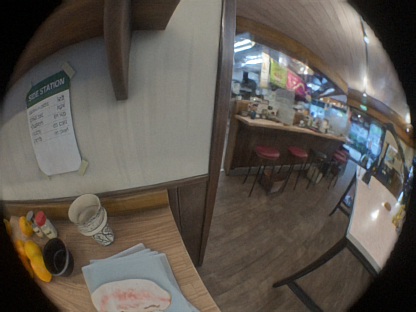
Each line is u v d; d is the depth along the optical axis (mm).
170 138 270
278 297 457
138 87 195
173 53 190
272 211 1324
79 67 117
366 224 188
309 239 897
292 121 1610
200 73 231
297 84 2922
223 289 605
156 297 112
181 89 232
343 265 413
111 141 214
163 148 273
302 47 1316
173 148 283
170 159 292
